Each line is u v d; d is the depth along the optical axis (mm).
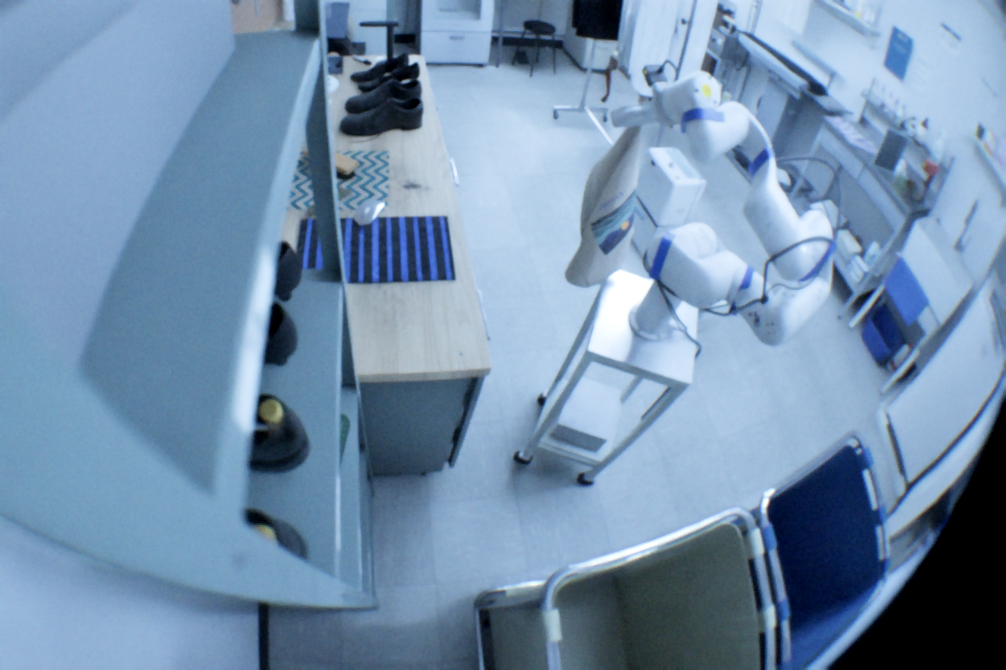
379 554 1203
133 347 161
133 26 208
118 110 199
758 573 428
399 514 1326
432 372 917
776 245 563
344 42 2271
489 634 949
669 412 1574
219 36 360
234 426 146
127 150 210
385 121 1605
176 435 134
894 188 1394
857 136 1744
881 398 1288
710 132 648
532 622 575
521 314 2029
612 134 3302
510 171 2888
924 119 1328
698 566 609
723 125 647
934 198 1254
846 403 1363
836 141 1879
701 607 528
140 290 184
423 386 974
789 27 2455
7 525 245
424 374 920
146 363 156
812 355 1654
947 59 998
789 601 511
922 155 1379
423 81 1972
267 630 923
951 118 1055
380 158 1507
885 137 1434
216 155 268
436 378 934
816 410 1398
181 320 174
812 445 1260
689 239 820
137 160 222
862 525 408
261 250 211
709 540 607
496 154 3034
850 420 1276
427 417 1084
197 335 169
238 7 1219
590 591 894
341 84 1940
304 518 387
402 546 1229
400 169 1464
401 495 1385
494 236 2430
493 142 3148
